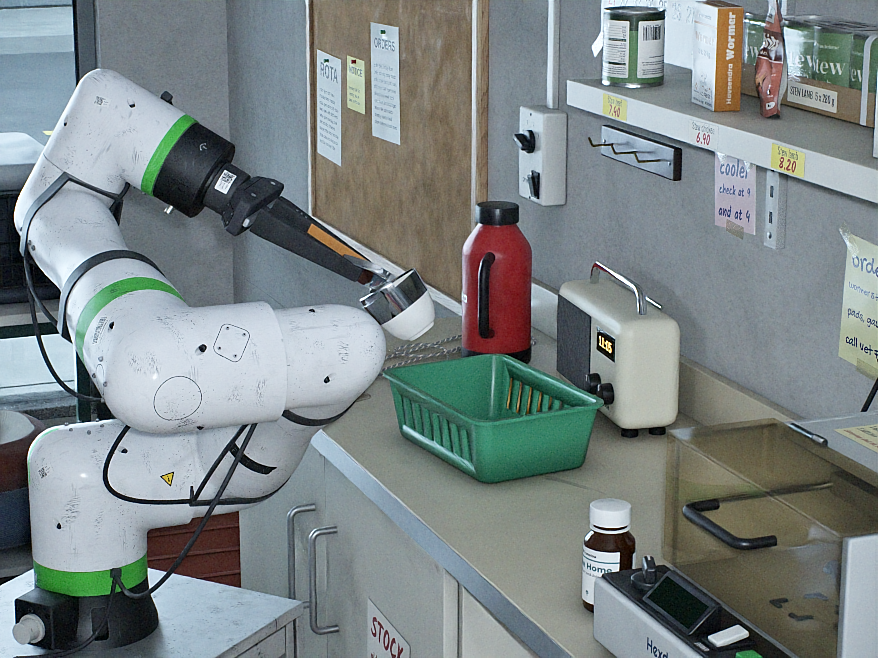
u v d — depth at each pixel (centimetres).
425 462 245.9
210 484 237.0
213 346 197.6
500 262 281.5
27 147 419.7
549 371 285.3
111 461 232.4
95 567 233.5
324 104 399.9
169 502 233.0
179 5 462.0
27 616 231.5
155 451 234.6
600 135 287.8
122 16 457.8
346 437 255.6
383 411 266.5
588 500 232.5
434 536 222.0
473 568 212.1
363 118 379.0
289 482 281.7
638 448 251.3
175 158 228.8
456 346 298.4
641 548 217.6
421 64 347.9
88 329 203.7
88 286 208.4
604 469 243.3
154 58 462.8
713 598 184.6
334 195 399.6
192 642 237.4
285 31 424.8
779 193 240.9
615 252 286.7
